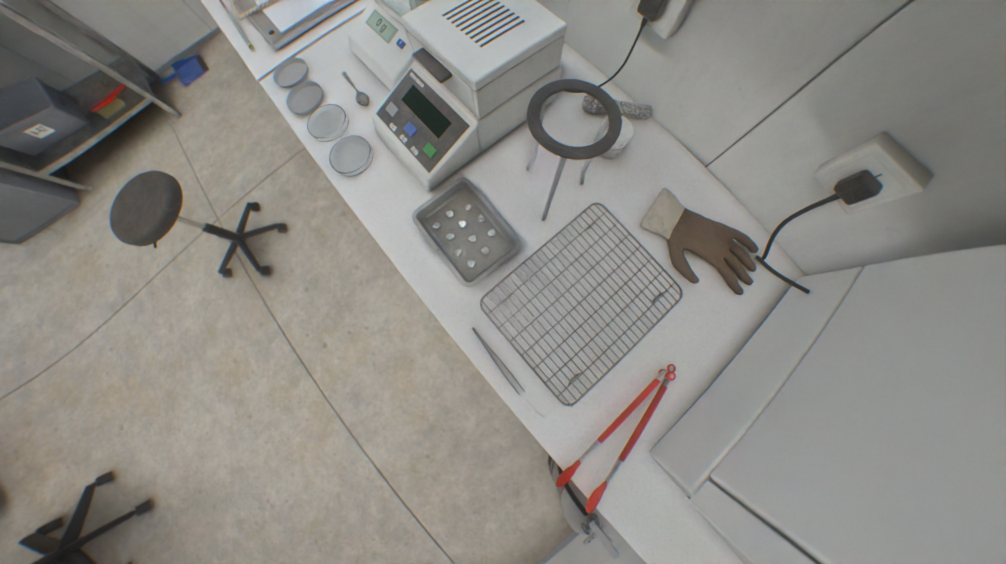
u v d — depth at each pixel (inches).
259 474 47.71
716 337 18.14
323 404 50.36
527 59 15.42
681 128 20.18
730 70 14.70
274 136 61.35
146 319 53.20
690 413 16.16
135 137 62.32
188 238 56.69
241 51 23.15
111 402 49.75
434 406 50.42
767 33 12.01
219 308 53.72
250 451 48.49
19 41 50.58
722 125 17.43
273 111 62.75
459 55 14.55
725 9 12.72
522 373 17.78
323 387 50.95
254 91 64.13
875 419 8.13
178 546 44.73
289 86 21.84
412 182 20.27
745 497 9.68
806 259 18.32
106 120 54.34
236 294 54.28
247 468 47.87
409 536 46.03
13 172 51.88
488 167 20.47
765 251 18.32
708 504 10.71
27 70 52.92
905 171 10.19
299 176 59.23
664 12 14.16
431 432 49.56
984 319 7.90
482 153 20.69
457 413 50.20
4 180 49.89
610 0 17.27
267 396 50.52
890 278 11.69
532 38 14.79
